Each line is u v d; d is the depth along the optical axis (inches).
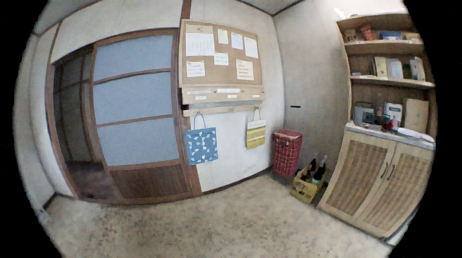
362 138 13.91
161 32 27.98
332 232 11.65
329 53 28.03
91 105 20.10
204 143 37.69
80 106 37.88
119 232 13.20
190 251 16.18
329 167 33.50
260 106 48.36
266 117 51.74
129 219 20.94
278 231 21.49
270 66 49.43
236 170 48.42
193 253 15.63
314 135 41.91
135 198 30.08
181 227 25.00
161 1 23.28
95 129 21.73
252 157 51.42
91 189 23.74
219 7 33.97
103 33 16.09
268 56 48.27
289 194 37.32
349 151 17.42
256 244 18.52
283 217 26.67
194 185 40.48
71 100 31.20
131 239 13.23
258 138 48.64
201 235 22.81
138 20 21.99
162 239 18.20
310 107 42.86
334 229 12.19
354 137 16.30
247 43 41.71
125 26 20.23
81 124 39.86
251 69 44.08
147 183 32.85
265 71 48.30
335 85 29.67
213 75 37.79
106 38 17.76
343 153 19.26
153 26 25.50
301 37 37.44
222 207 35.99
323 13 21.44
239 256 15.05
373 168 9.20
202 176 41.56
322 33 27.06
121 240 10.68
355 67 19.22
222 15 35.37
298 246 13.38
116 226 14.80
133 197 29.81
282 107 56.43
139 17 21.74
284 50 49.17
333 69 28.72
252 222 27.56
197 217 30.53
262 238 20.33
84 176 28.67
